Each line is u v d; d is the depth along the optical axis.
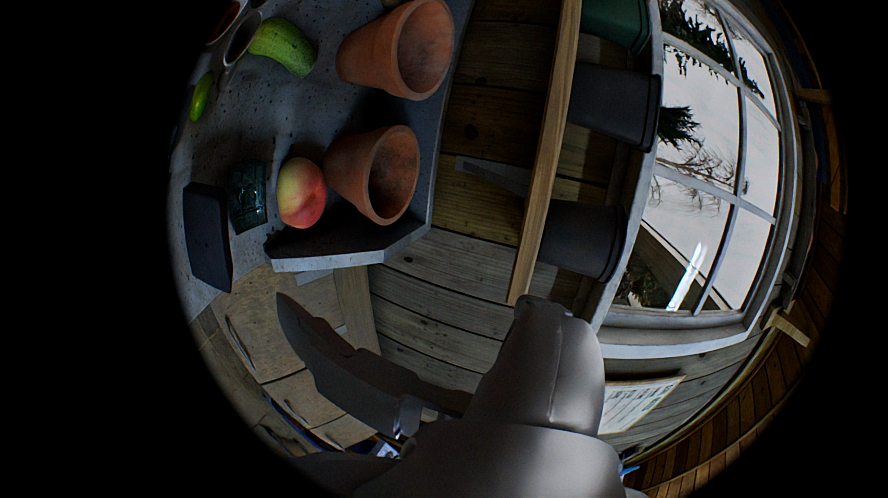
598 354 0.067
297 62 0.151
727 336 0.386
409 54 0.319
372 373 0.054
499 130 0.404
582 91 0.228
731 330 0.407
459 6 0.330
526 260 0.246
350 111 0.325
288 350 0.229
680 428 0.471
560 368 0.059
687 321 0.466
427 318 0.514
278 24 0.068
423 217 0.418
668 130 0.230
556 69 0.205
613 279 0.345
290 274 0.268
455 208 0.443
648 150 0.227
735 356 0.383
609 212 0.252
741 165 0.372
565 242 0.246
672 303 1.820
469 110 0.405
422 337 0.533
